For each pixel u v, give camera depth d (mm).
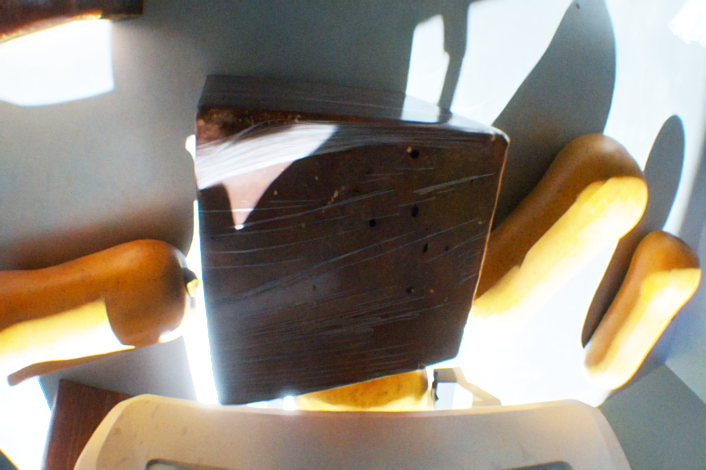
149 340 170
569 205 199
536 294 209
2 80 145
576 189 198
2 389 205
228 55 173
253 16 169
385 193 117
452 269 137
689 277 239
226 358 122
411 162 116
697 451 354
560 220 201
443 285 139
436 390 196
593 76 221
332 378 139
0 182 163
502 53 203
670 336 368
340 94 148
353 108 120
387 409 185
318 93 143
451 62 199
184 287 177
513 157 229
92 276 158
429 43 192
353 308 130
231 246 108
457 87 205
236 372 125
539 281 206
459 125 122
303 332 127
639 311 263
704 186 290
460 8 189
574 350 318
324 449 137
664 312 254
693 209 297
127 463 117
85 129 168
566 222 200
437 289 139
